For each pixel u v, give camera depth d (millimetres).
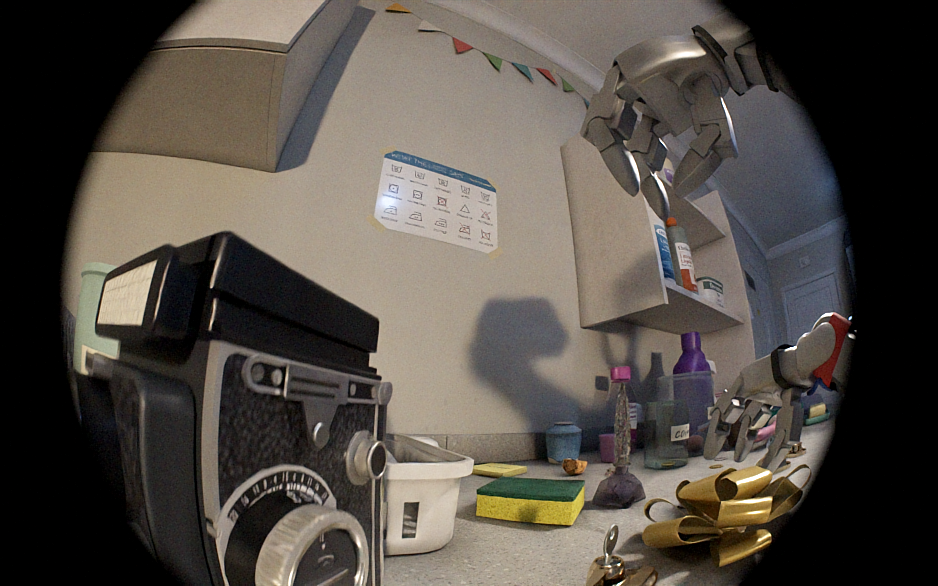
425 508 209
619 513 274
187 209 492
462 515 304
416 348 649
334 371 94
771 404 241
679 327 1025
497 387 709
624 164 183
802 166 1445
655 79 165
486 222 811
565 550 203
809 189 1632
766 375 223
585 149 944
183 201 490
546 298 841
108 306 59
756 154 1581
